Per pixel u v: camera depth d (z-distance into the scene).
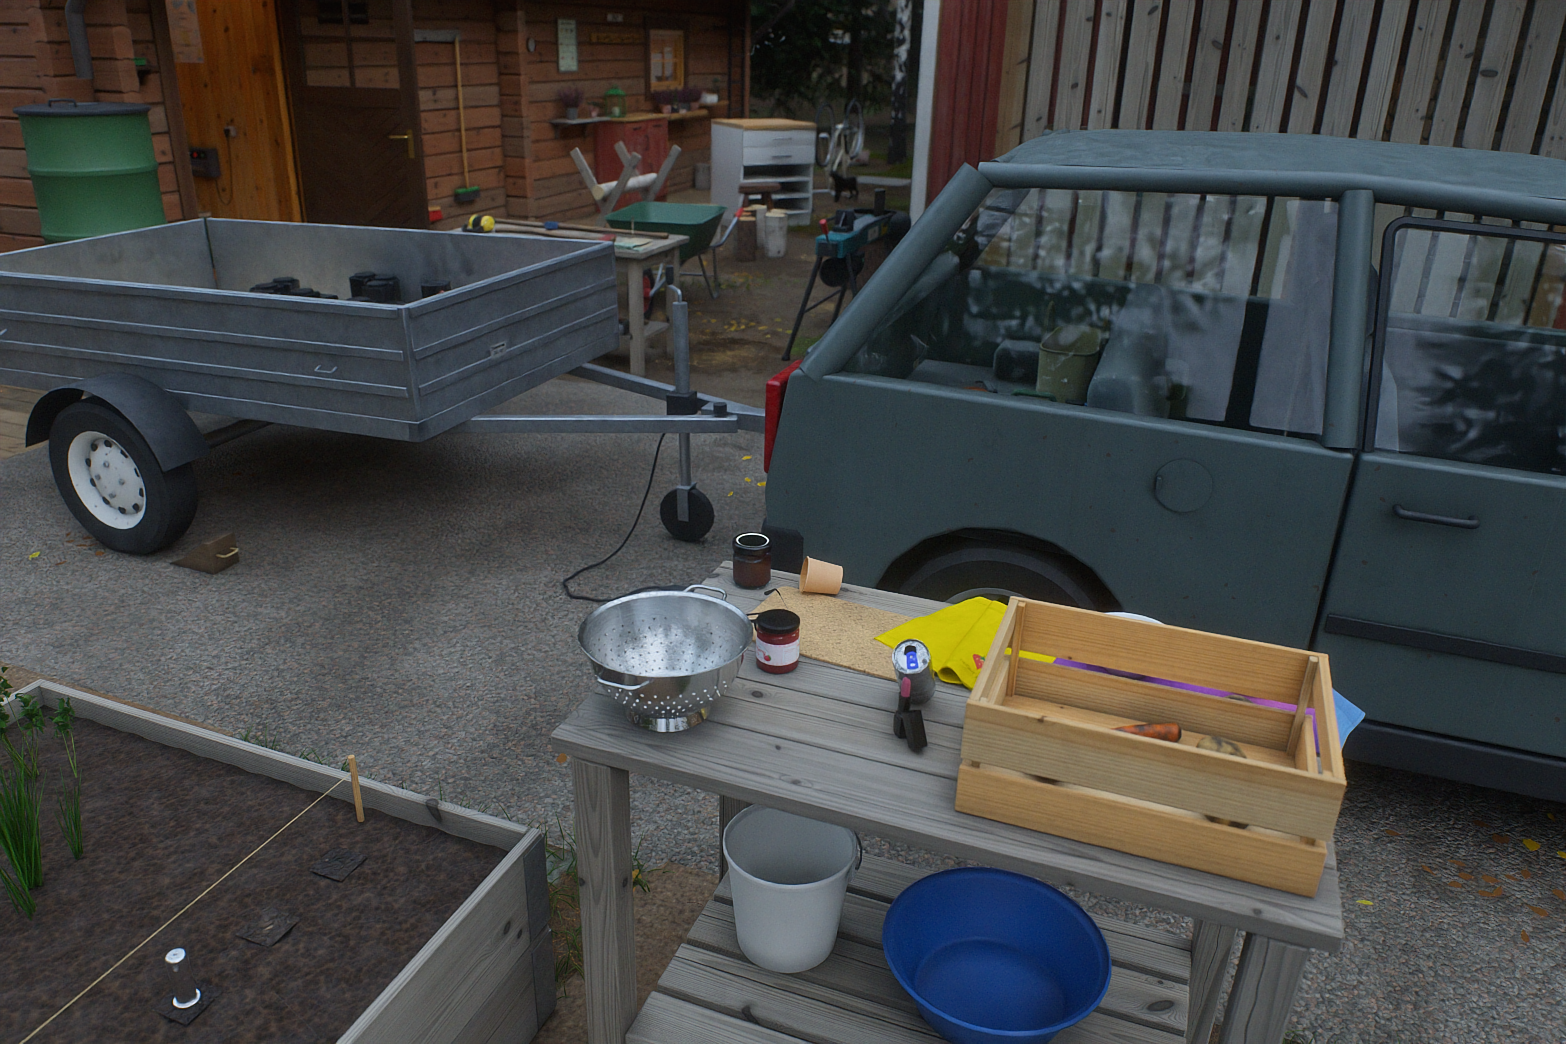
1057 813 1.339
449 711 2.933
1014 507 2.550
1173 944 1.916
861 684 1.659
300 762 2.033
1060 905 1.854
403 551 3.815
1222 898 1.259
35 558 3.680
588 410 5.284
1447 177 2.270
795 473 2.719
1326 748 1.279
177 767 2.086
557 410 5.271
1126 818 1.308
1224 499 2.374
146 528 3.632
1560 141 3.962
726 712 1.582
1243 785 1.240
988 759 1.346
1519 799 2.701
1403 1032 2.041
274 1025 1.549
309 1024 1.556
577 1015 2.035
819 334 6.764
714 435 5.006
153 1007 1.568
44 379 3.831
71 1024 1.537
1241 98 4.282
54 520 3.964
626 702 1.481
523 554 3.822
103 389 3.480
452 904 1.786
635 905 2.301
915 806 1.399
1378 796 2.702
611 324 4.320
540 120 9.857
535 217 10.040
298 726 2.847
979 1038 1.648
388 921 1.745
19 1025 1.532
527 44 9.460
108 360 3.670
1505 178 2.276
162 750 2.134
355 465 4.544
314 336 3.327
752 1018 1.760
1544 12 3.843
